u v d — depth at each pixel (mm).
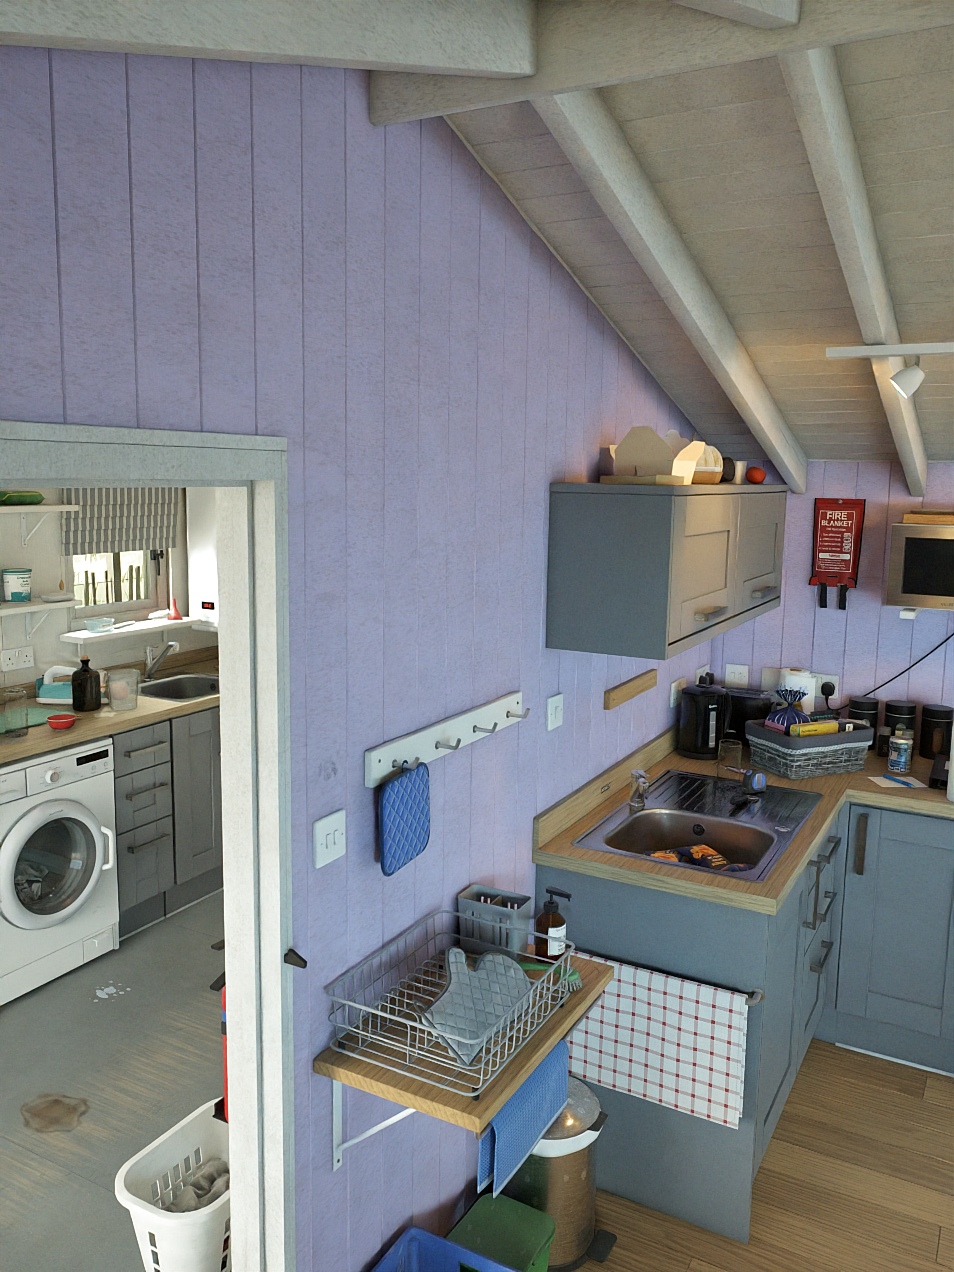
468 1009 1843
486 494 2227
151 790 3949
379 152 1777
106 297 1293
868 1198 2637
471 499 2171
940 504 3485
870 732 3308
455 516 2117
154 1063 3182
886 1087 3120
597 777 2951
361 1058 1794
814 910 2757
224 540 1652
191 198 1405
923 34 1552
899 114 1743
